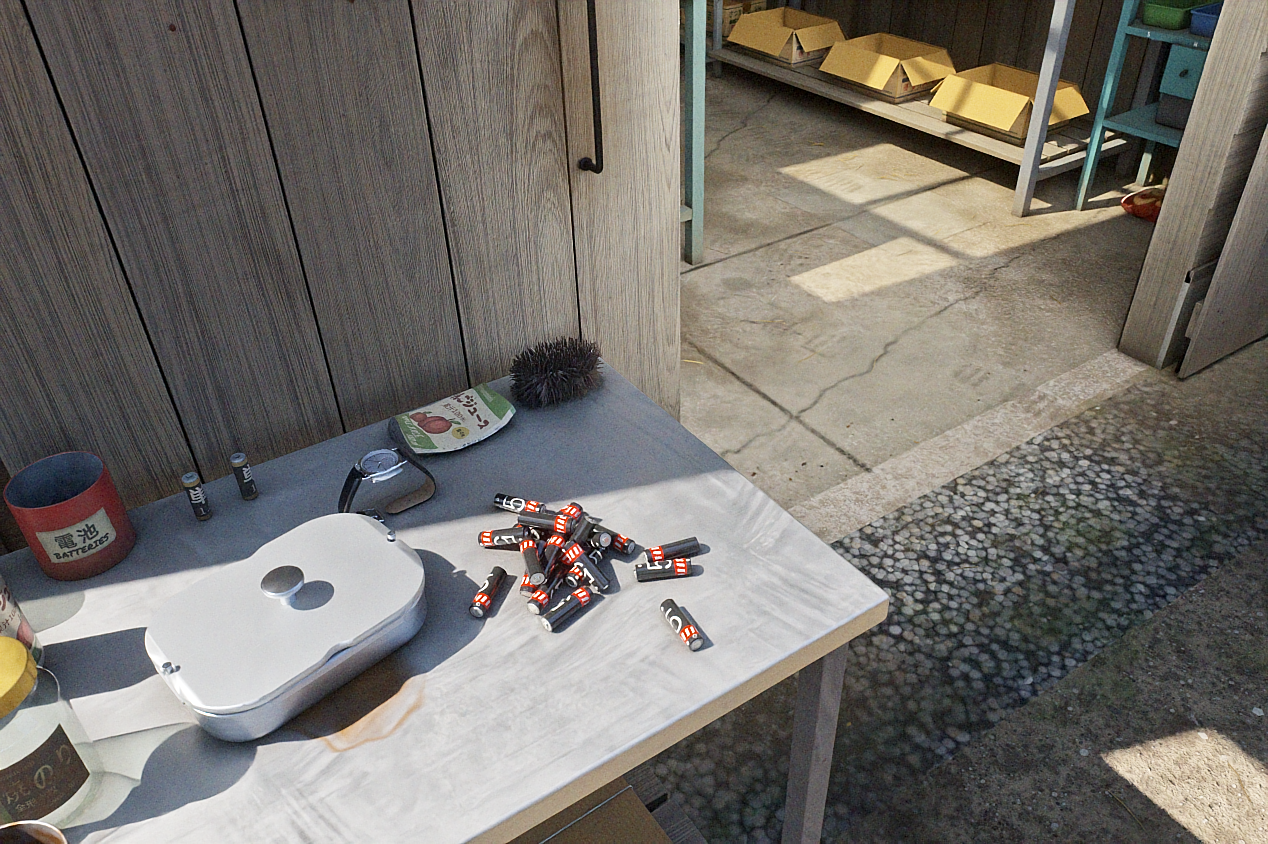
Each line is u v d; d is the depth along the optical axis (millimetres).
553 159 1039
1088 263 2794
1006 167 3415
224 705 668
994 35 3596
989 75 3408
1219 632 1657
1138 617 1690
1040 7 3401
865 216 3112
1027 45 3494
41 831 553
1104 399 2234
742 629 780
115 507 855
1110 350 2406
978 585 1765
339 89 881
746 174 3440
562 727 708
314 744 703
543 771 679
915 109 3474
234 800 668
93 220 821
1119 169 3295
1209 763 1451
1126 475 2008
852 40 3721
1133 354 2371
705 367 2401
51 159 782
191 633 724
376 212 958
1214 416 2166
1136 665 1605
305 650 707
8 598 719
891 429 2165
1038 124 2896
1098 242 2903
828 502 1968
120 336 879
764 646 765
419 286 1024
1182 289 2208
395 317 1026
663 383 1300
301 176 900
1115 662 1612
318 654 703
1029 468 2037
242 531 898
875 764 1467
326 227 937
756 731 1523
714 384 2337
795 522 883
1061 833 1367
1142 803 1401
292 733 712
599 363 1074
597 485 936
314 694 717
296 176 897
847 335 2506
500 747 696
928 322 2547
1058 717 1526
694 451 976
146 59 785
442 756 691
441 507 917
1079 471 2024
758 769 1467
